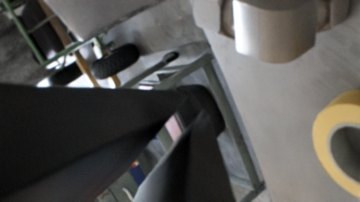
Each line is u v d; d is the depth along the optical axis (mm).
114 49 2229
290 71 196
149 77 2292
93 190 52
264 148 274
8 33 2060
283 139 245
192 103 1756
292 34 123
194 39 1606
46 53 2700
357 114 152
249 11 124
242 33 136
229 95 1683
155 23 1783
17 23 1893
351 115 156
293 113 218
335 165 188
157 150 1651
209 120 64
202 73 1507
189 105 1769
